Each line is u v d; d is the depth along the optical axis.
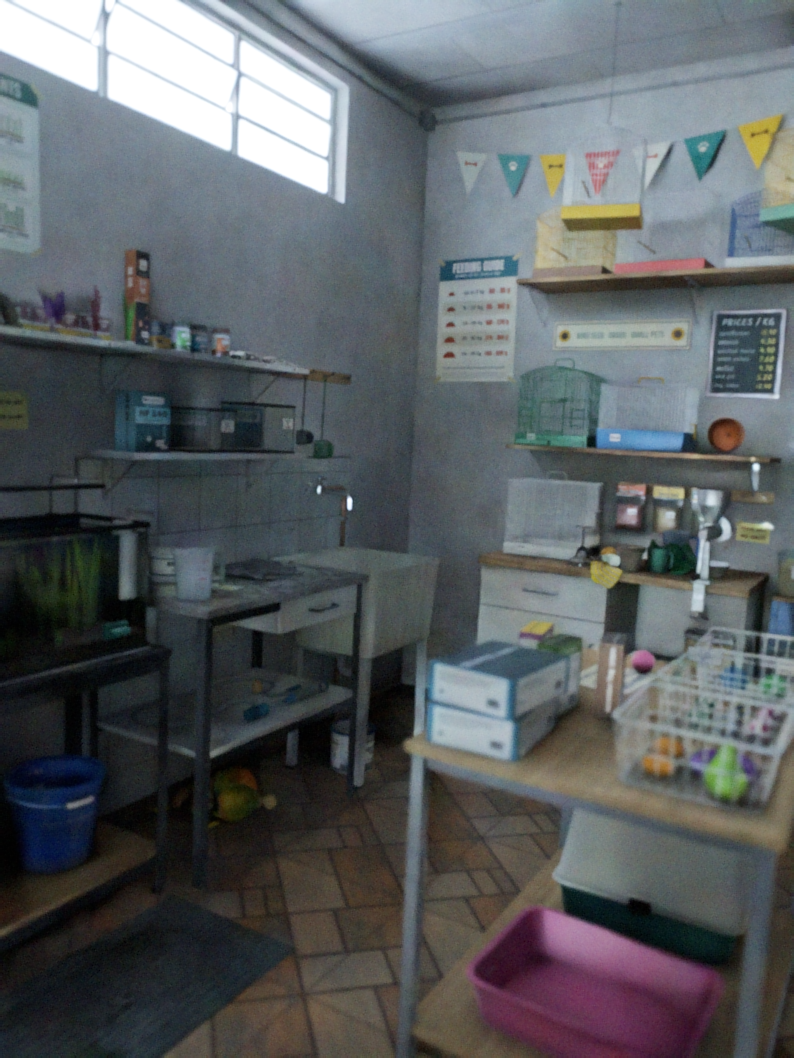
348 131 3.671
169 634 3.048
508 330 4.088
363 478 4.040
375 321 3.995
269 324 3.355
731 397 3.588
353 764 3.238
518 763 1.621
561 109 3.880
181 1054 1.895
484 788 3.398
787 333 3.469
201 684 2.494
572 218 3.141
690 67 3.585
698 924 2.006
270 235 3.309
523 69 3.708
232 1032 1.971
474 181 4.106
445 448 4.313
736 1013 1.862
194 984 2.125
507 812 3.191
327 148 3.667
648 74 3.674
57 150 2.482
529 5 3.156
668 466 3.751
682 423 3.446
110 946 2.260
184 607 2.486
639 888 2.085
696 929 2.023
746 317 3.532
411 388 4.337
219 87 3.102
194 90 3.027
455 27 3.354
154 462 2.908
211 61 3.021
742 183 3.514
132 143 2.707
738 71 3.474
